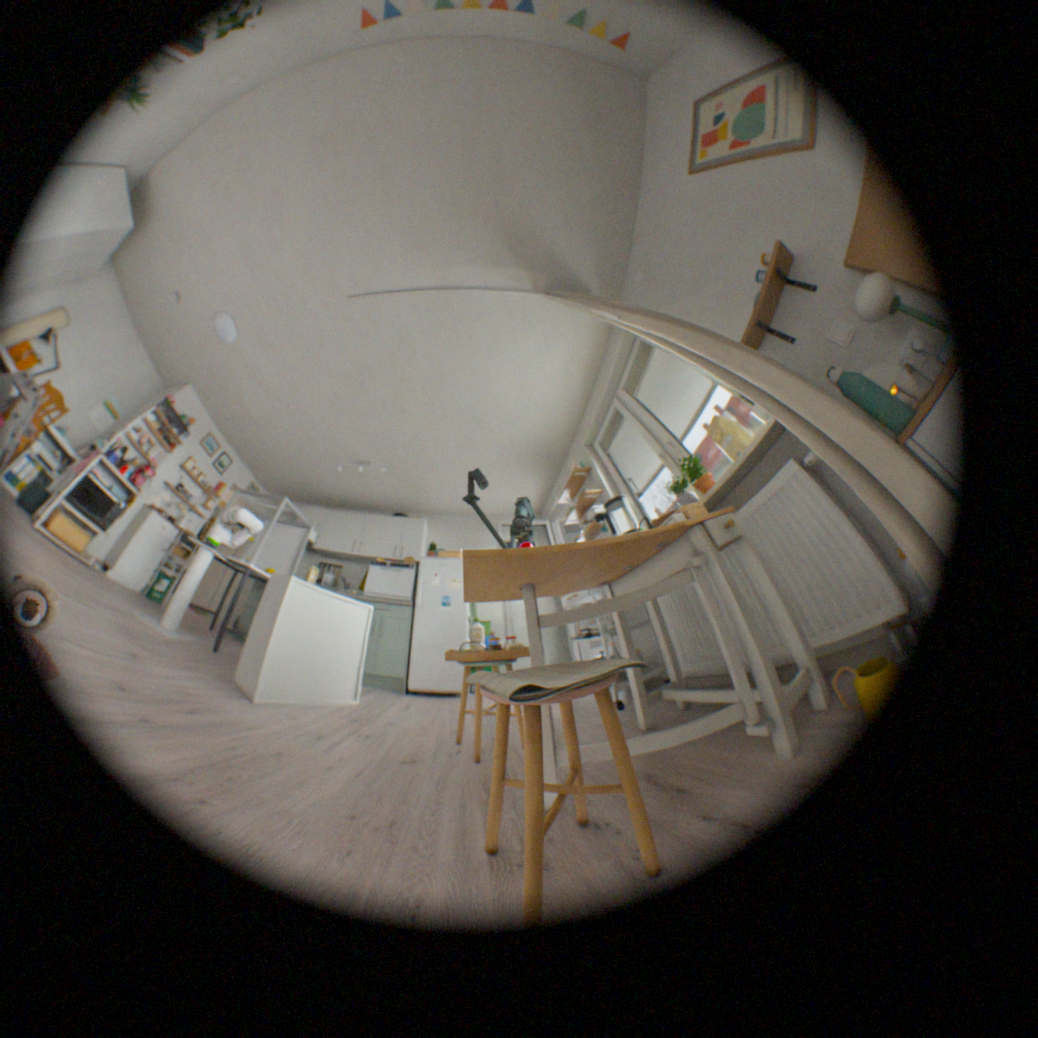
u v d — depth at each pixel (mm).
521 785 143
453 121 652
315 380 1845
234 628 1381
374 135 668
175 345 1314
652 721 363
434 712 869
